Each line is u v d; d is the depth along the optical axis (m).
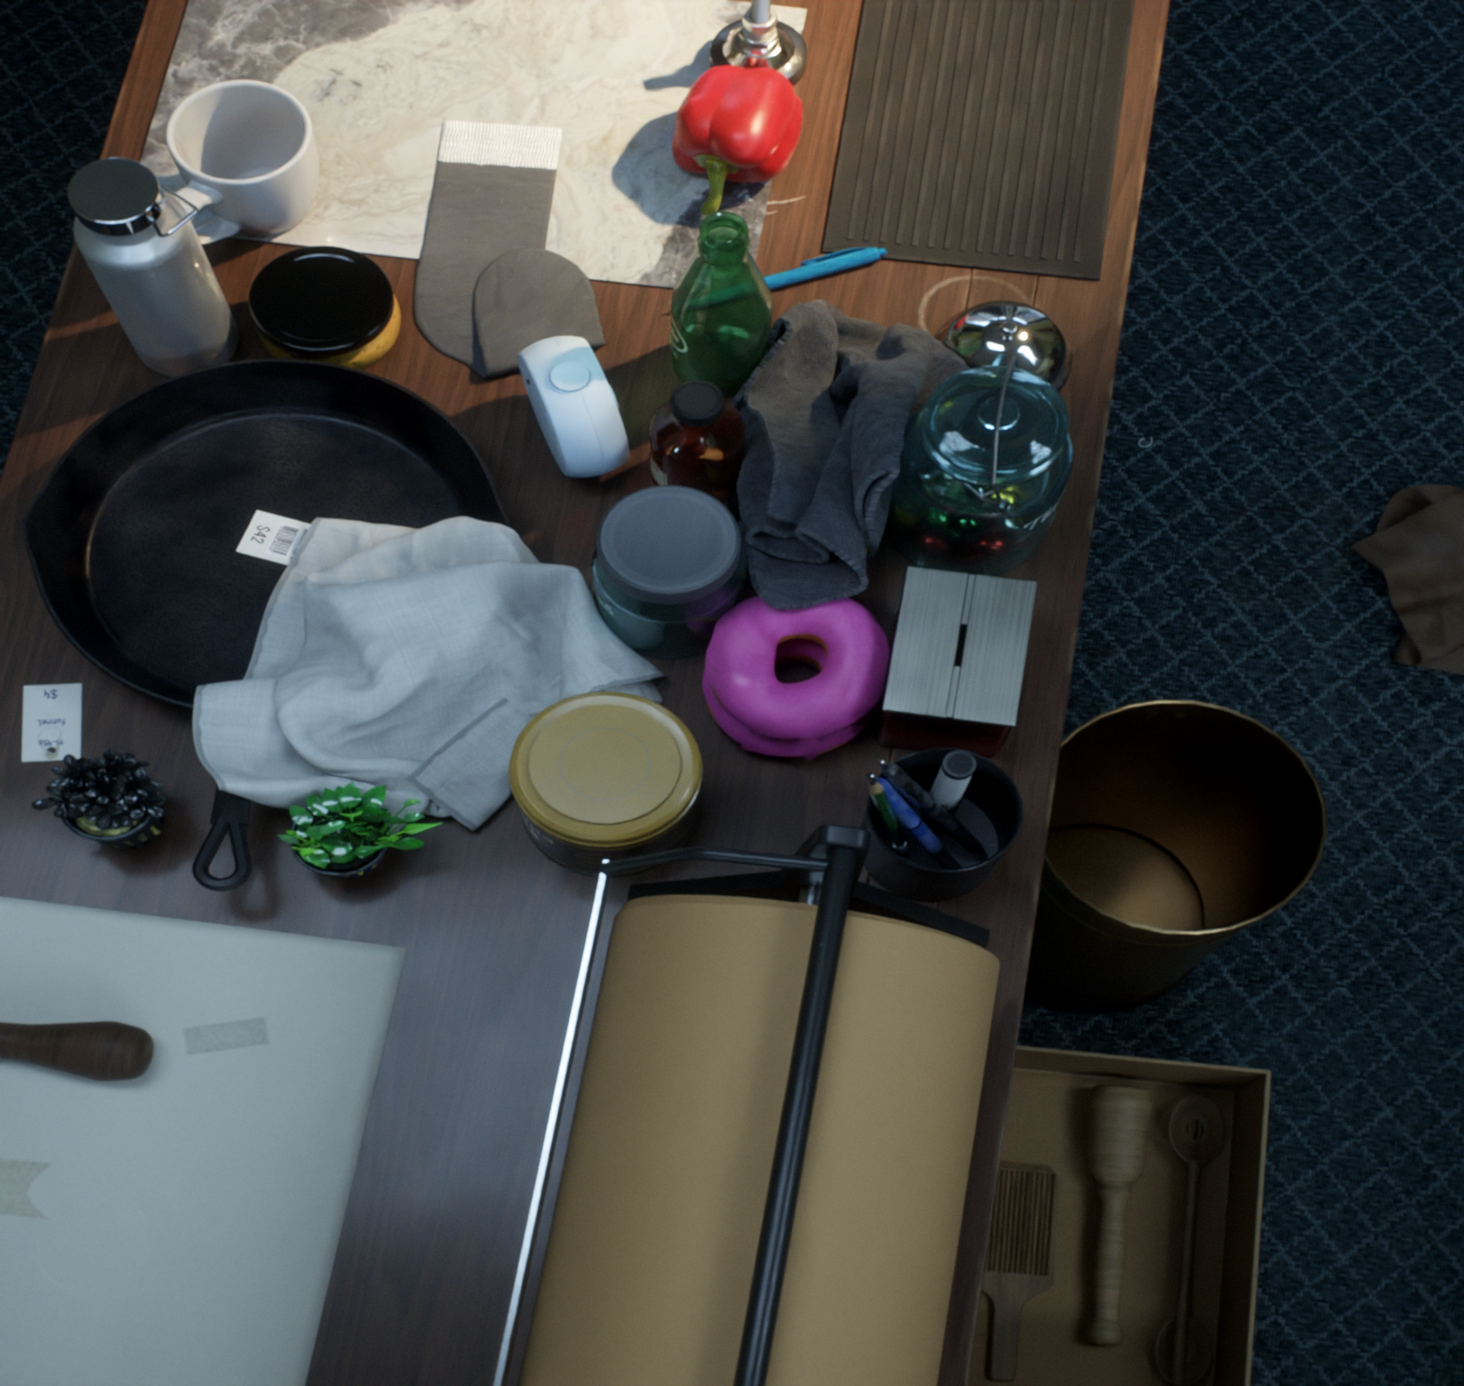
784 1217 1.183
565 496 1.571
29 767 1.510
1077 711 2.515
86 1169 1.428
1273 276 2.683
